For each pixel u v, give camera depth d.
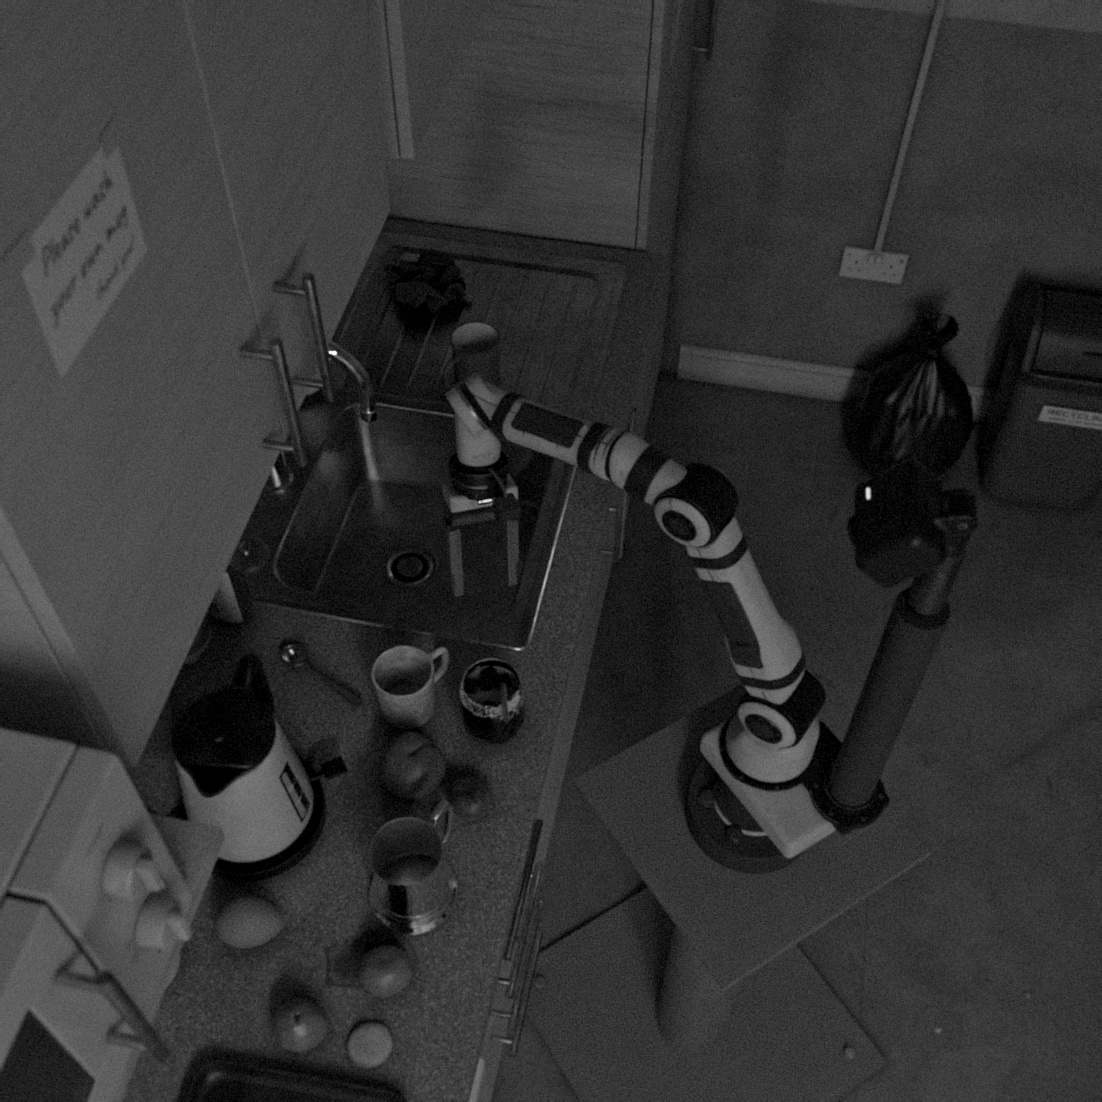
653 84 2.114
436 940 1.564
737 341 3.322
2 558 0.898
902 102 2.712
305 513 2.019
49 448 0.896
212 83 1.054
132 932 0.984
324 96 1.315
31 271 0.835
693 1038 2.277
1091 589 3.008
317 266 1.379
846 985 2.436
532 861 1.742
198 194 1.063
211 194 1.088
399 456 2.202
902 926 2.507
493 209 2.381
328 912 1.586
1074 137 2.692
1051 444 2.992
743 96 2.779
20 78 0.790
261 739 1.487
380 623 1.850
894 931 2.501
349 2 1.341
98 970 0.945
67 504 0.934
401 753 1.640
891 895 2.546
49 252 0.852
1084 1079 2.330
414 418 2.128
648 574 3.038
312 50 1.261
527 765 1.711
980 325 3.120
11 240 0.809
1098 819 2.646
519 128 2.233
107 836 0.911
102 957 0.937
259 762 1.478
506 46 2.115
